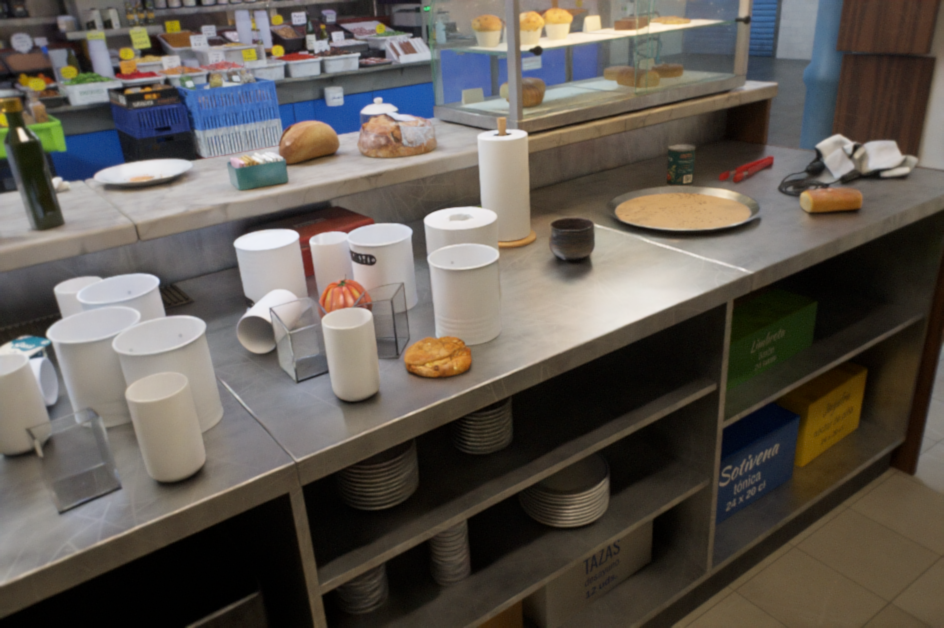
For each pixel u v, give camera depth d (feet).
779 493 6.719
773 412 6.685
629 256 5.138
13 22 17.241
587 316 4.314
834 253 5.273
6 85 15.722
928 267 6.739
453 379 3.740
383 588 4.660
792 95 26.876
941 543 6.728
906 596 6.211
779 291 6.464
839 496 7.180
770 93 7.531
